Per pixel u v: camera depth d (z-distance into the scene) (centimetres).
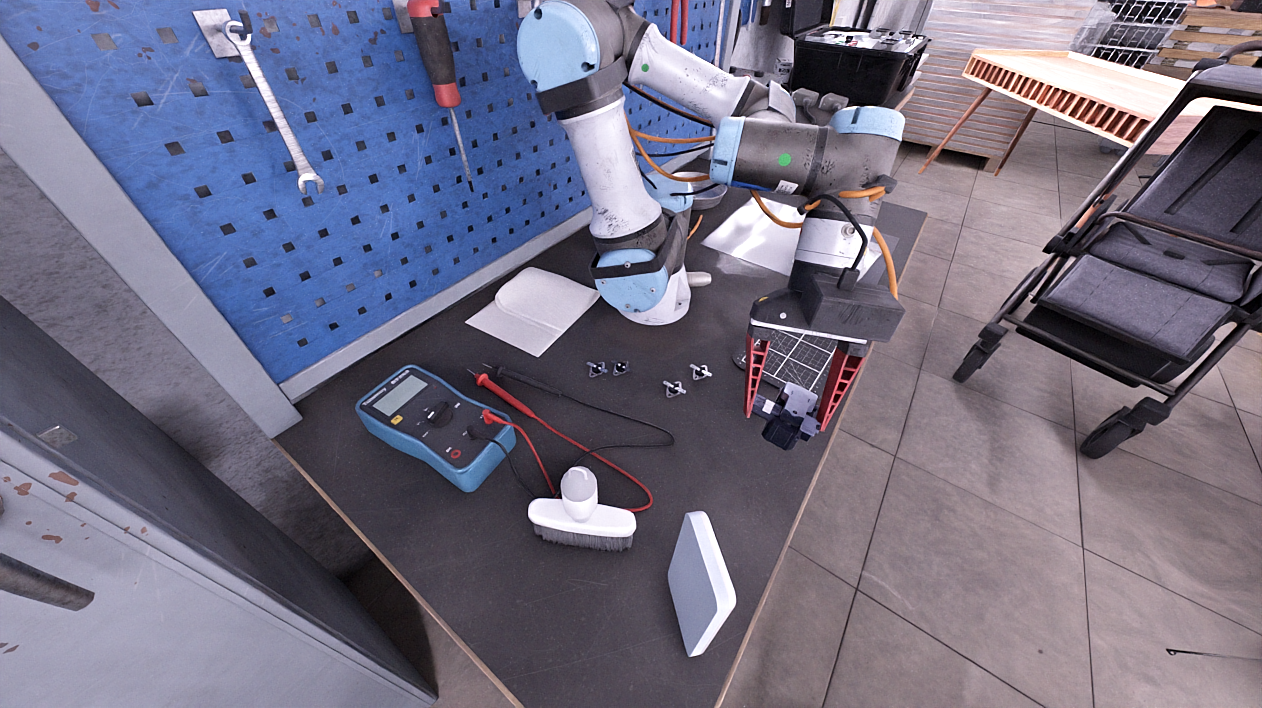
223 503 63.2
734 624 39.8
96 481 32.2
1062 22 270.4
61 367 47.0
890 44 155.8
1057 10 269.0
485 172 63.9
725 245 88.8
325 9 41.3
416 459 51.6
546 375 61.9
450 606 40.4
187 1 34.2
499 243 72.0
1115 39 475.2
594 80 39.3
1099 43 482.9
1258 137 124.3
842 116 38.8
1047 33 276.4
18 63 28.8
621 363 62.5
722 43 104.3
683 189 60.2
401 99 50.2
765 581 42.5
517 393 59.3
